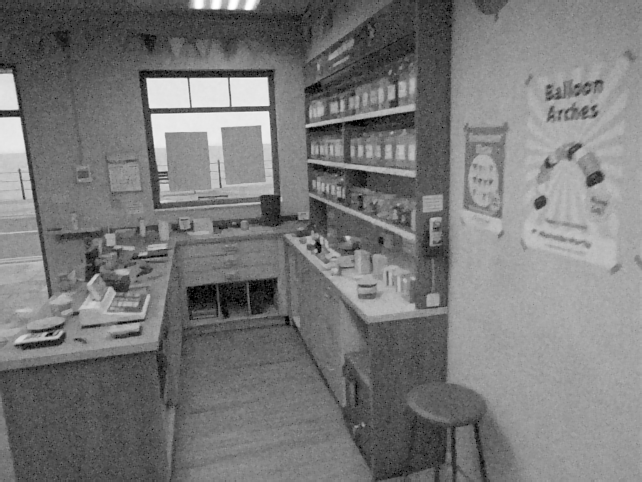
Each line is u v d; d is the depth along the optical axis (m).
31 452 2.112
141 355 2.148
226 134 5.126
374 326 2.412
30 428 2.093
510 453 2.079
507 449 2.097
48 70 4.494
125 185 4.807
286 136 5.115
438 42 2.226
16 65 4.429
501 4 1.866
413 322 2.461
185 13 4.676
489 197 2.055
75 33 4.492
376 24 2.641
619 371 1.487
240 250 4.561
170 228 4.815
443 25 2.217
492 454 2.216
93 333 2.262
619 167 1.420
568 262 1.650
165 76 4.858
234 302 5.202
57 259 4.805
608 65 1.428
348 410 2.961
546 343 1.793
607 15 1.420
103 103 4.650
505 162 1.933
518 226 1.889
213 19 4.721
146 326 2.320
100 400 2.141
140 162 4.822
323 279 3.259
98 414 2.151
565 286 1.673
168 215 4.977
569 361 1.688
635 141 1.365
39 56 4.458
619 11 1.381
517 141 1.851
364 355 2.901
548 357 1.790
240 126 5.145
